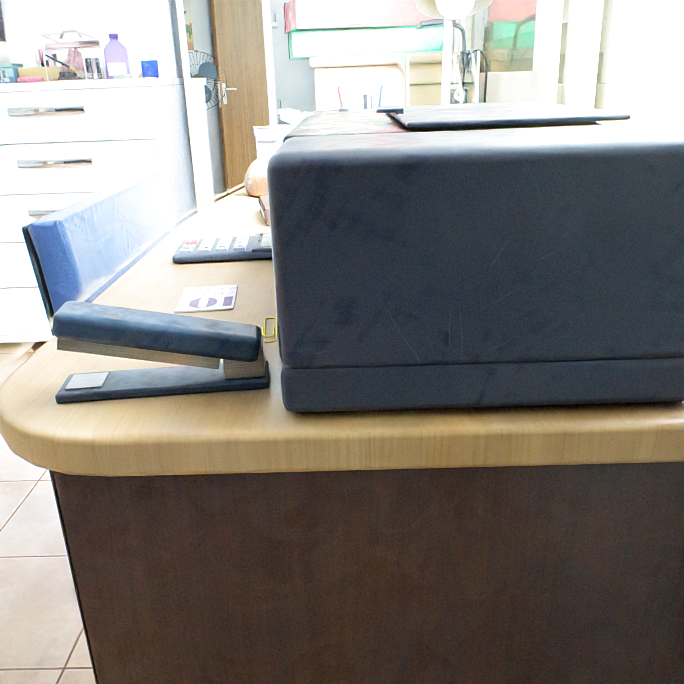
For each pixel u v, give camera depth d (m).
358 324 0.334
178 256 0.666
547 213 0.313
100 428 0.354
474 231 0.316
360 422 0.350
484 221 0.315
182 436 0.346
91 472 0.354
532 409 0.356
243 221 0.864
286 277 0.326
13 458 1.979
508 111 0.457
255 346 0.383
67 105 2.407
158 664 0.425
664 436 0.340
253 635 0.415
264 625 0.412
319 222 0.316
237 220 0.872
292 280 0.326
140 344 0.376
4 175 2.518
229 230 0.815
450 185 0.309
